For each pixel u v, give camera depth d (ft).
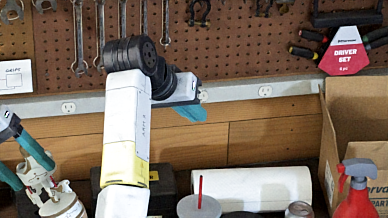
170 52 8.362
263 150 9.054
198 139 8.862
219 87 8.521
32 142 6.526
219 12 8.257
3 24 7.953
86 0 7.981
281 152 9.103
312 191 8.798
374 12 8.402
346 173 7.563
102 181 5.737
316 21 8.278
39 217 8.319
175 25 8.242
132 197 5.668
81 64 8.168
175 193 8.202
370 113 8.707
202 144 8.897
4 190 8.711
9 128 6.384
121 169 5.709
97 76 8.348
